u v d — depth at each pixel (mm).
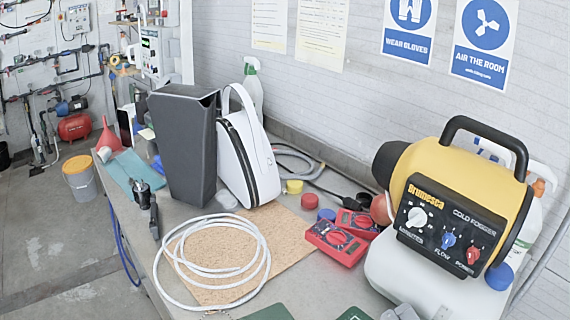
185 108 647
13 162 2452
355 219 713
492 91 553
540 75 448
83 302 1327
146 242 648
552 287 489
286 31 1009
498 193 349
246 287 557
